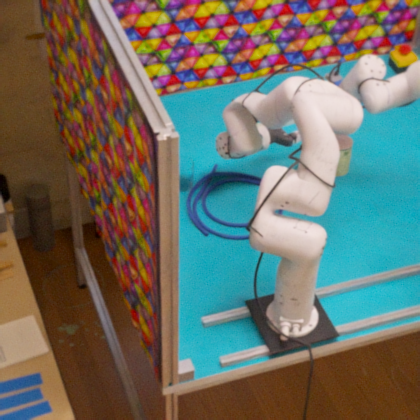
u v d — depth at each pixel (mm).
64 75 2613
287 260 2236
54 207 3648
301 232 2157
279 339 2330
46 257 3621
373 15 3183
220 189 2770
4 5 3046
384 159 2888
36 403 2240
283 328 2311
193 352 2328
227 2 2950
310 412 3133
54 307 3438
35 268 3577
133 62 1924
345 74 3212
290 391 3192
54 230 3725
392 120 3031
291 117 2304
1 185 3263
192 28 2979
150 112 1803
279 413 3127
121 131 2025
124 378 2948
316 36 3156
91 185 2583
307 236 2153
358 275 2531
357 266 2555
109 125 2149
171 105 3063
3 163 3447
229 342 2353
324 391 3196
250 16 3010
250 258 2567
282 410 3136
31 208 3495
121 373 2962
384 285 2507
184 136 2947
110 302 3462
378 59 2467
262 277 2517
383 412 3141
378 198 2757
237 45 3067
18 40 3144
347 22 3156
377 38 3251
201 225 2644
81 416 3101
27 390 2266
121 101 1958
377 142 2947
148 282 2113
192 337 2362
